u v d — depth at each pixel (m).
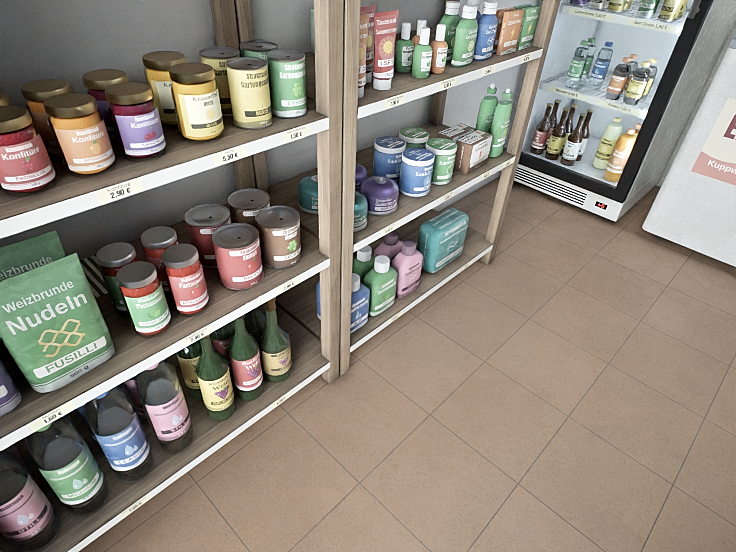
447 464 1.329
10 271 0.826
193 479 1.262
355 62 0.970
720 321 1.845
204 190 1.336
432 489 1.272
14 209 0.663
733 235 2.005
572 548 1.175
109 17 0.983
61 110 0.674
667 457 1.381
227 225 1.091
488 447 1.376
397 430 1.404
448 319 1.779
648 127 2.040
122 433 1.022
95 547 1.126
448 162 1.493
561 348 1.693
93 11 0.959
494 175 2.652
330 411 1.444
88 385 0.876
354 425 1.410
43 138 0.758
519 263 2.073
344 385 1.521
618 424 1.459
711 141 1.918
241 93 0.874
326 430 1.393
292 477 1.278
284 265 1.161
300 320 1.583
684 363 1.667
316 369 1.426
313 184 1.336
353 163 1.108
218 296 1.078
